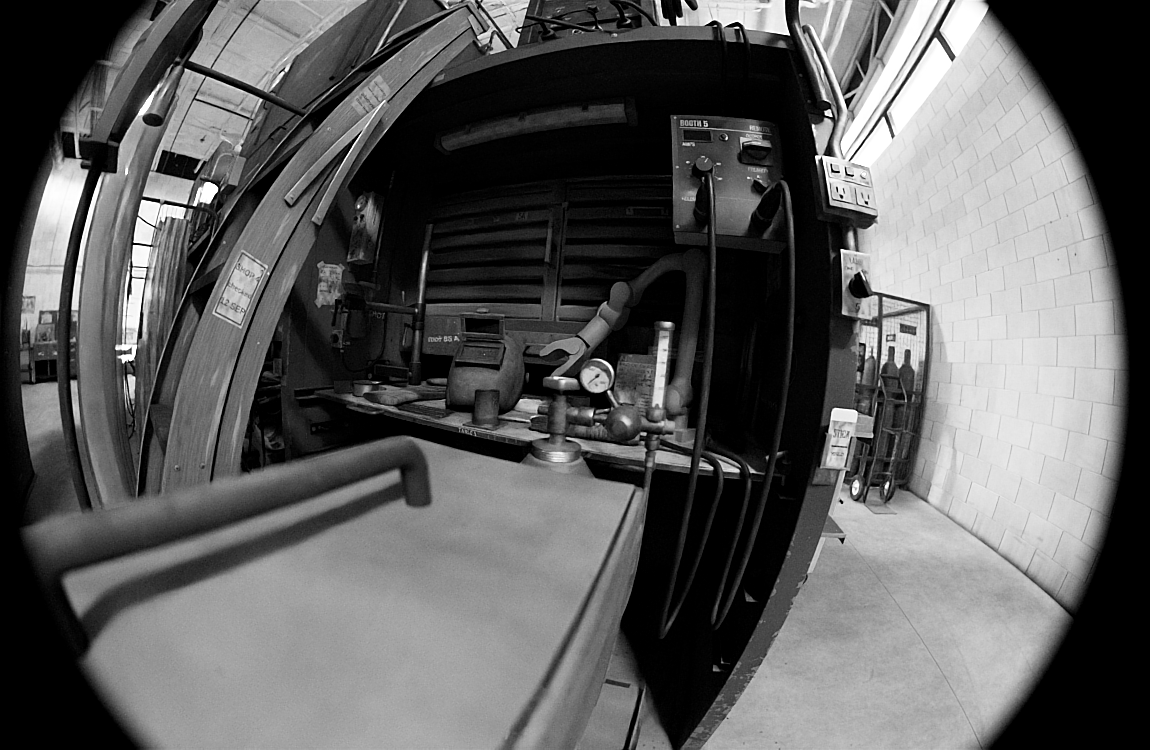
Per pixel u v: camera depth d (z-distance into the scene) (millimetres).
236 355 363
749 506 808
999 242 993
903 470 2502
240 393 376
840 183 358
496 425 810
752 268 943
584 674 117
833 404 438
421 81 614
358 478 171
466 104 743
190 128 3101
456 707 77
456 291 1314
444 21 587
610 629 208
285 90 1028
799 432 545
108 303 2861
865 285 351
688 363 825
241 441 376
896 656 612
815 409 475
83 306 2080
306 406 990
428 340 1351
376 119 506
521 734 71
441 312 1343
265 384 1870
